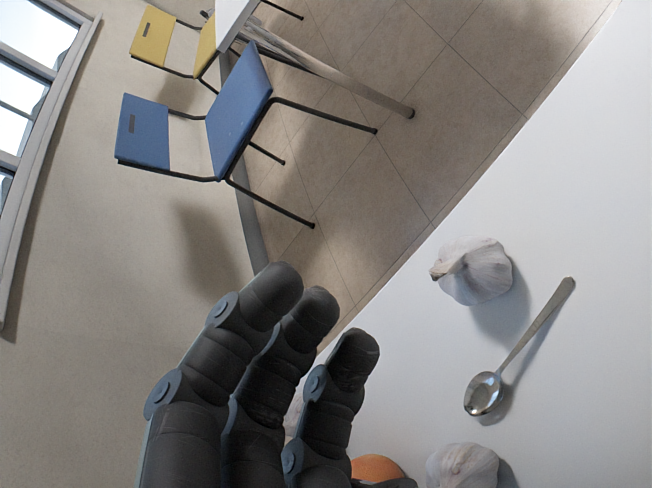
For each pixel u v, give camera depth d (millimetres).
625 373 200
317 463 62
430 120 1367
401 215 1222
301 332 87
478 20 1491
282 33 2316
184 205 1285
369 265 1176
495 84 1308
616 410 188
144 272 886
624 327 219
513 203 308
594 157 296
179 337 797
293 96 1902
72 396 402
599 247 258
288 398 73
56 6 1400
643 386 191
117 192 1037
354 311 1103
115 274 787
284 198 1559
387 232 1213
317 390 82
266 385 71
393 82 1559
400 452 221
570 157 305
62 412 353
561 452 183
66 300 583
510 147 336
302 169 1589
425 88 1455
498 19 1444
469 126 1275
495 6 1483
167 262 997
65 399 383
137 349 652
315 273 1263
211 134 1247
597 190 281
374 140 1454
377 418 247
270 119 1923
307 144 1653
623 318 223
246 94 1221
